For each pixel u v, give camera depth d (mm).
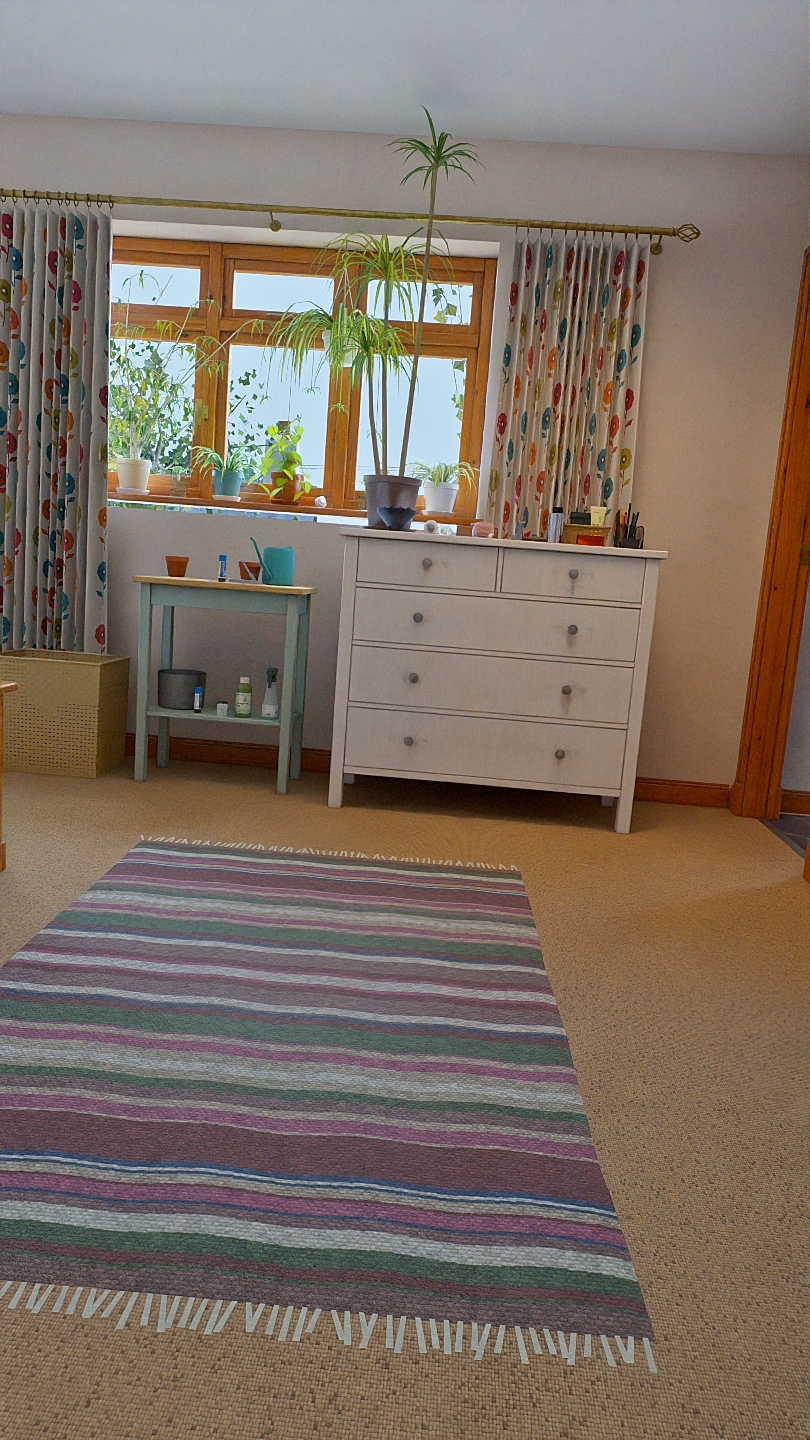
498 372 3692
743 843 3342
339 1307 1112
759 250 3571
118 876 2506
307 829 3098
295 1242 1208
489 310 3836
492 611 3269
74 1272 1132
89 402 3742
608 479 3652
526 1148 1446
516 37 2887
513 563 3241
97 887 2417
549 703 3304
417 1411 983
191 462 4018
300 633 3712
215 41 3039
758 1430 992
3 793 3253
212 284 3887
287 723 3498
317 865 2724
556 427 3622
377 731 3356
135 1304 1095
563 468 3629
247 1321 1082
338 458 3958
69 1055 1611
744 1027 1916
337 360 3491
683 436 3685
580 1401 1010
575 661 3276
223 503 3819
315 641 3890
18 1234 1186
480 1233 1251
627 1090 1642
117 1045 1654
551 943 2283
